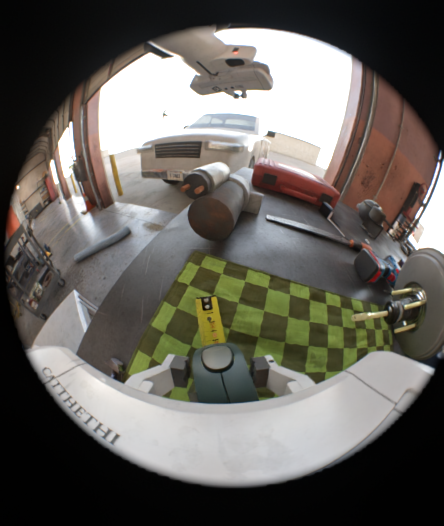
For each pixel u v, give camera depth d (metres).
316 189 0.396
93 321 0.100
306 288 0.187
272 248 0.238
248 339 0.131
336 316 0.156
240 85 0.135
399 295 0.127
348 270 0.230
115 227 1.555
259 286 0.180
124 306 0.129
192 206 0.178
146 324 0.123
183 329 0.129
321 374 0.101
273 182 0.420
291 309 0.162
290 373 0.053
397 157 0.326
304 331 0.142
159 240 0.214
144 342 0.107
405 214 0.510
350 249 0.287
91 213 1.763
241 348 0.124
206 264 0.194
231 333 0.135
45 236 1.033
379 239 0.417
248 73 0.092
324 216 0.387
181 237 0.226
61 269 0.844
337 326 0.145
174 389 0.082
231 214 0.178
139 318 0.125
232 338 0.131
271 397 0.086
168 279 0.169
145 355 0.099
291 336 0.137
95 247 1.142
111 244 1.330
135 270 0.167
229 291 0.170
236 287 0.176
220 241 0.232
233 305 0.158
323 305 0.169
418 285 0.075
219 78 0.111
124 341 0.101
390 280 0.194
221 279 0.181
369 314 0.132
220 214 0.175
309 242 0.270
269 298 0.170
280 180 0.413
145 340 0.109
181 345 0.116
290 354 0.122
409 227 0.527
